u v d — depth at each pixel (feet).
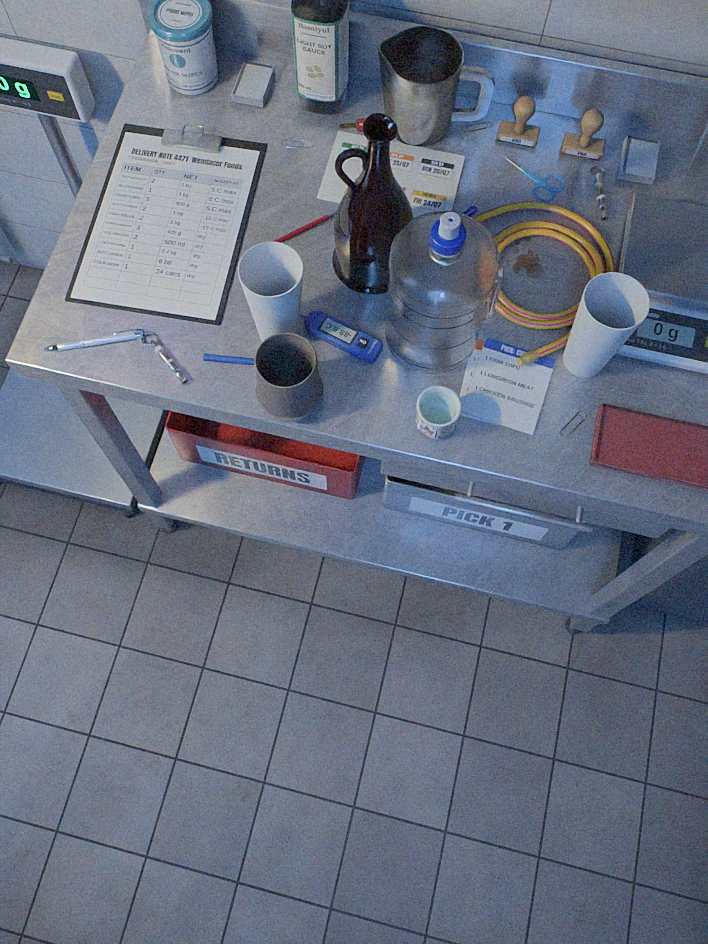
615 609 5.421
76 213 4.065
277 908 5.664
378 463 6.080
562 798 5.908
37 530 6.583
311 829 5.835
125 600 6.391
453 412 3.628
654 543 5.950
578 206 4.084
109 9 4.537
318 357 3.794
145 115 4.275
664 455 3.571
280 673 6.204
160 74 4.370
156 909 5.660
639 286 3.368
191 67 4.143
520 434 3.665
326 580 6.448
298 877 5.730
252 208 4.077
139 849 5.789
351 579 6.451
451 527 5.913
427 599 6.398
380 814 5.869
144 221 4.032
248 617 6.348
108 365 3.779
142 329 3.799
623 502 3.557
